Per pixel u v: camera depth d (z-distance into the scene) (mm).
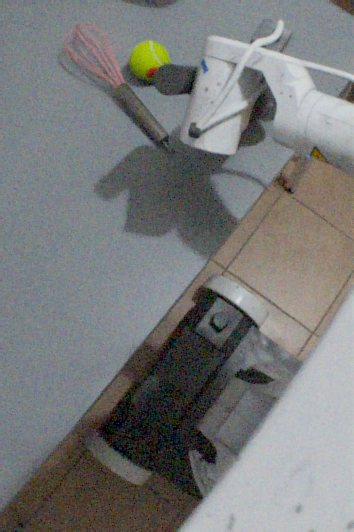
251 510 60
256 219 1484
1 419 614
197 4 815
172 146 727
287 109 424
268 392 554
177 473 1118
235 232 1472
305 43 786
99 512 1241
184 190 706
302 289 1418
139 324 651
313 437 61
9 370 634
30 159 726
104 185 710
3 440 606
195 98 476
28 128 742
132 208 699
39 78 771
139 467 1117
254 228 1475
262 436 69
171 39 789
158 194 704
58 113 749
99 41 792
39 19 814
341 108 407
